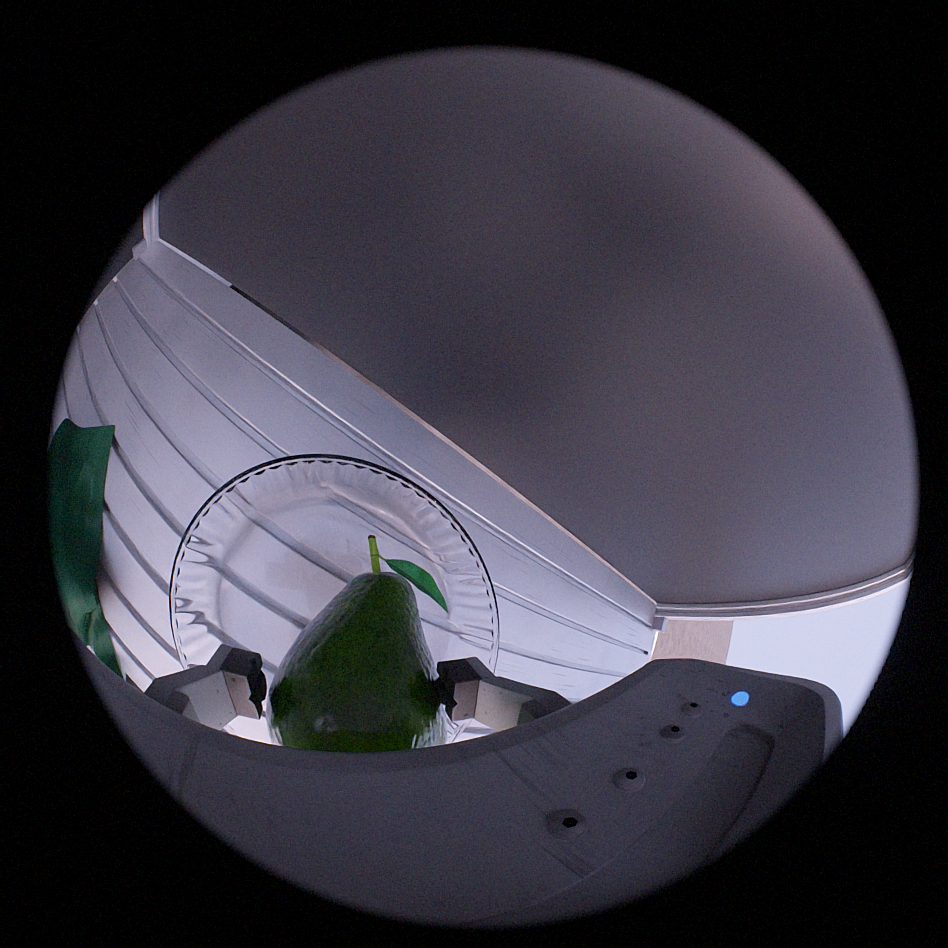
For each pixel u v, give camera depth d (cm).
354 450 22.8
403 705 6.2
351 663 6.4
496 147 5.3
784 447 10.6
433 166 6.7
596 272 9.8
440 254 11.7
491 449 26.8
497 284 12.5
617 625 38.9
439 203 8.8
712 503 18.8
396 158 6.2
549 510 32.6
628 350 12.7
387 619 8.9
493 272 11.9
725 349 9.2
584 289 10.9
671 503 21.6
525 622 29.1
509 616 28.2
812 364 5.6
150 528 10.3
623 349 12.8
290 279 15.1
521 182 6.9
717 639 383.5
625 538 30.7
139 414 9.7
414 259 12.3
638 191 5.2
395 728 5.4
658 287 8.9
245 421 17.6
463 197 8.3
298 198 8.0
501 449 26.1
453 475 27.8
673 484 19.6
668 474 19.0
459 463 28.5
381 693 6.0
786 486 12.4
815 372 5.7
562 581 33.4
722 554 23.9
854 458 5.4
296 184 6.8
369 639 7.6
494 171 6.6
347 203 8.9
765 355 7.7
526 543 31.3
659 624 44.7
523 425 22.0
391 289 14.7
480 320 15.1
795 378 7.1
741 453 13.4
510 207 8.3
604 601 39.6
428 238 10.9
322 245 12.0
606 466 21.8
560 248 9.5
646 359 12.6
